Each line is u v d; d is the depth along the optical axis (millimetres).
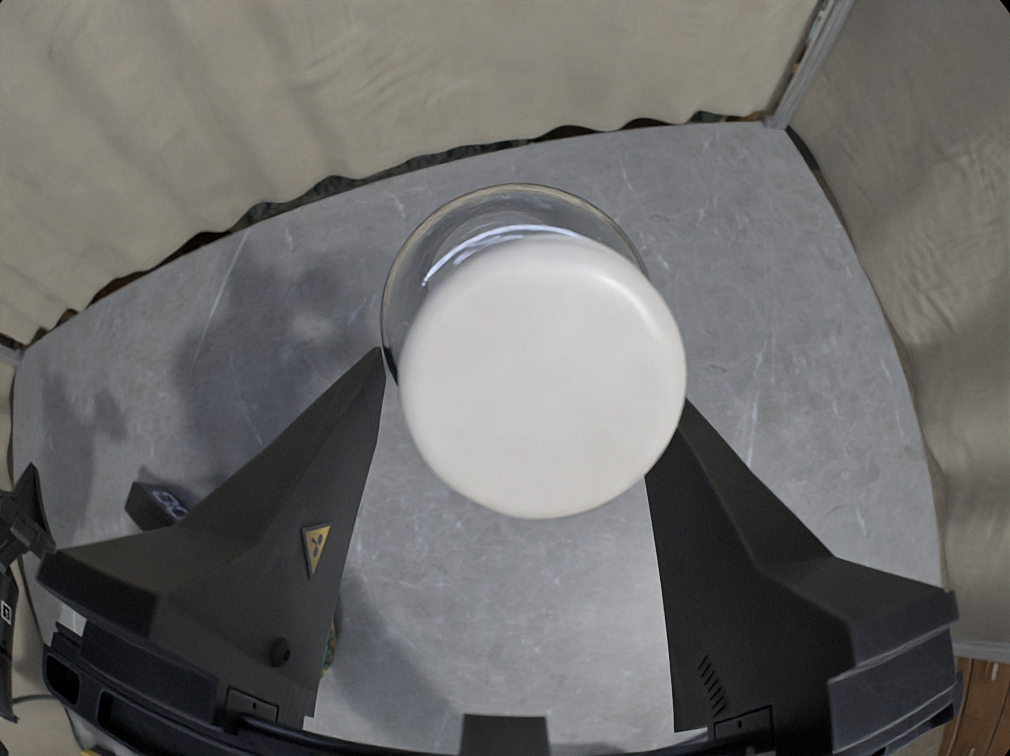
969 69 195
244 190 548
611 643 432
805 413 480
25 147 258
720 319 512
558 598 447
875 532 437
